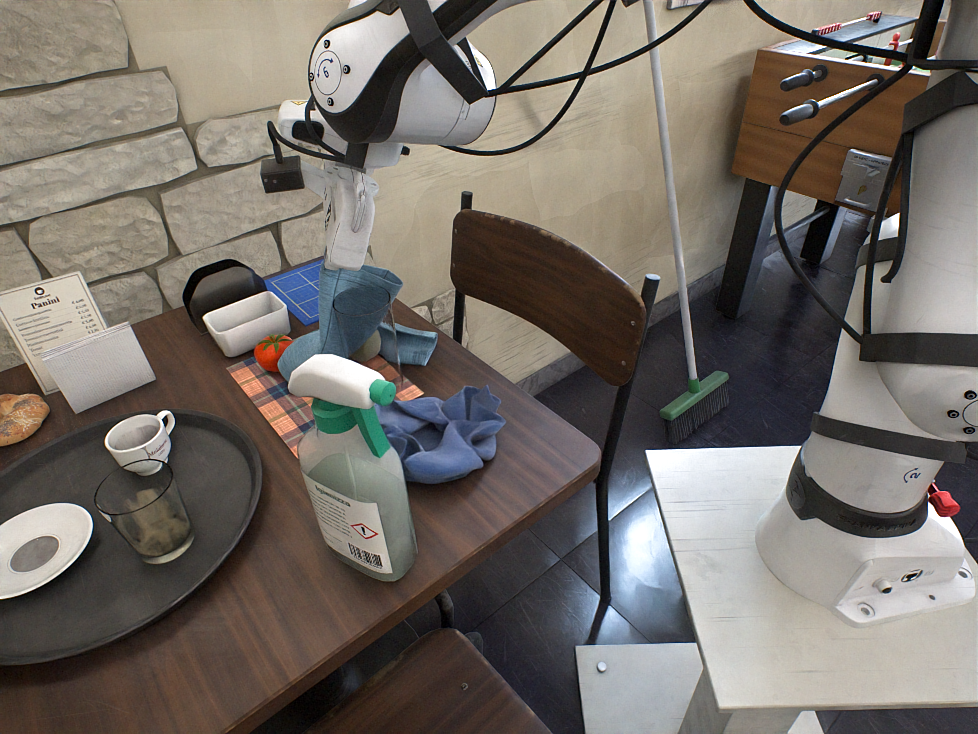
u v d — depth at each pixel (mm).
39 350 826
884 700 581
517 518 657
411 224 1332
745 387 1948
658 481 800
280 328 923
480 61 563
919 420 443
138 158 928
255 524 661
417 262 1393
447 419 746
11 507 685
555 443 743
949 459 540
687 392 1777
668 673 1243
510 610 1375
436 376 852
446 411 758
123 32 850
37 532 648
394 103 492
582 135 1545
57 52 815
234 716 507
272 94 1022
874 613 640
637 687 1223
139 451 681
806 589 661
